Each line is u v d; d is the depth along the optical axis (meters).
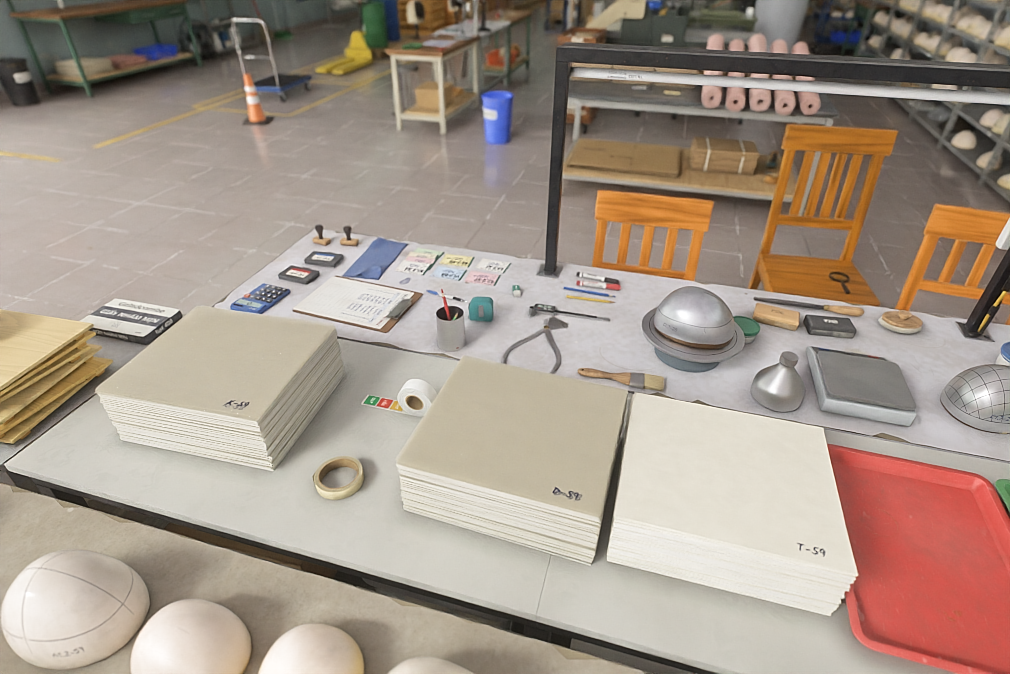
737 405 1.362
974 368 1.318
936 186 4.594
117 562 0.916
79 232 3.811
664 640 0.910
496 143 5.416
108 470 1.188
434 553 1.034
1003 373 1.268
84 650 0.847
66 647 0.835
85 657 0.854
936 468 1.166
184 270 3.397
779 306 1.723
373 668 0.868
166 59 7.885
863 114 6.401
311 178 4.660
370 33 8.868
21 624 0.822
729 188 3.986
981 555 1.033
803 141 2.408
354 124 5.956
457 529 1.076
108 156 5.078
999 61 5.259
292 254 1.980
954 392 1.326
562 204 4.248
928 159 5.142
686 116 6.289
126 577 0.902
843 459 1.211
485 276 1.861
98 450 1.233
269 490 1.148
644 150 4.550
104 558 0.904
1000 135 4.525
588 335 1.594
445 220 4.002
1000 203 4.313
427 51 5.291
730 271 3.425
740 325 1.570
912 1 6.886
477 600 0.968
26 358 1.303
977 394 1.281
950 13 5.671
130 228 3.866
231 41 9.322
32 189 4.430
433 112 5.681
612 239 3.772
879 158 2.388
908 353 1.534
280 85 6.659
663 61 1.451
